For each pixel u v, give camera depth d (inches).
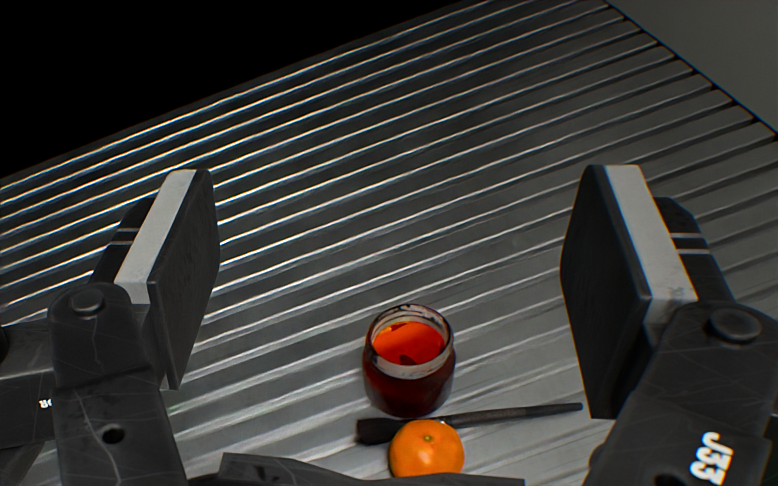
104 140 36.87
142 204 4.88
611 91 29.24
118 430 2.83
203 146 34.39
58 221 34.26
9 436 4.08
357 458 23.40
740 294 22.78
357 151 31.36
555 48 31.60
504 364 23.79
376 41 35.34
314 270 28.26
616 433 2.41
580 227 4.27
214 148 34.09
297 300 27.67
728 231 24.16
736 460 2.25
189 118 35.94
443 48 33.70
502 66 31.86
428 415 24.05
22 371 3.77
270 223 30.33
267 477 2.86
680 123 27.67
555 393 22.73
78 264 32.19
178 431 25.87
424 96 32.13
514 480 2.66
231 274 29.34
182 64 81.27
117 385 2.99
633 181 3.91
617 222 3.66
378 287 26.95
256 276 29.09
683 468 2.26
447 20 34.78
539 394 22.86
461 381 23.88
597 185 3.97
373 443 23.06
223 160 33.42
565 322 24.01
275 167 32.52
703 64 28.13
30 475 26.58
